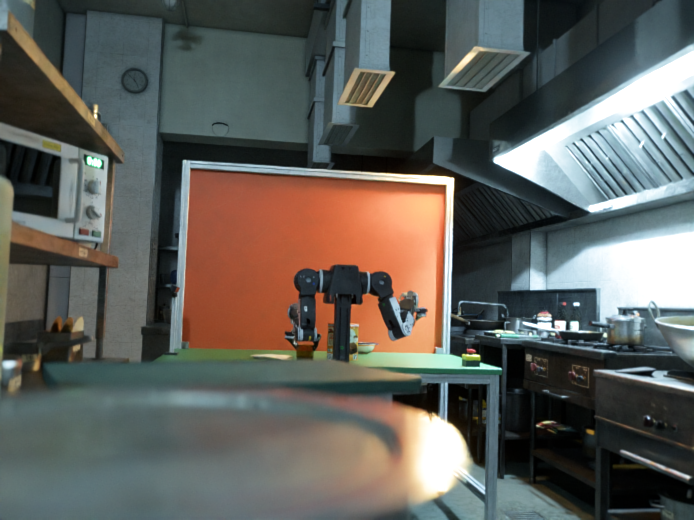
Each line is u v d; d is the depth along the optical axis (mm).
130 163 5280
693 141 3131
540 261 5297
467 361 2968
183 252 3513
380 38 3105
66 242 1605
